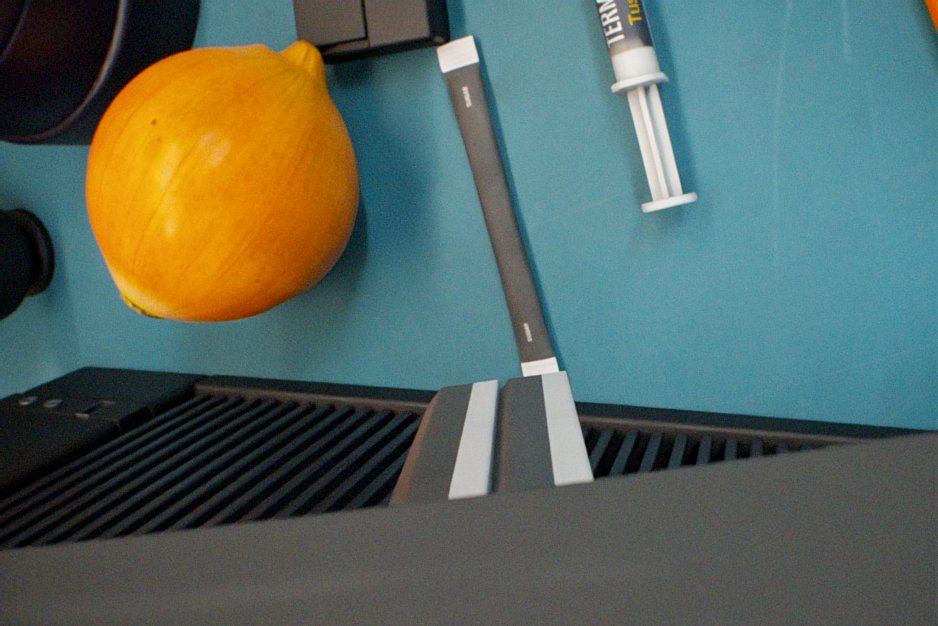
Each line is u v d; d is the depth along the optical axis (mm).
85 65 211
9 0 180
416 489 63
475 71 221
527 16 216
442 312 256
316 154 195
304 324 271
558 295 245
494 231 236
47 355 308
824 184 213
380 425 249
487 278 248
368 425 242
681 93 214
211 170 179
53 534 174
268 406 262
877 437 223
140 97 180
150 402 257
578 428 73
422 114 234
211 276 192
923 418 230
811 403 237
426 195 243
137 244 185
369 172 245
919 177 206
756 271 227
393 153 241
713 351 239
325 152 198
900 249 214
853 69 200
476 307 253
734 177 219
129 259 189
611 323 244
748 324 233
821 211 216
